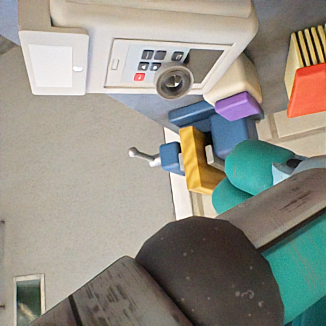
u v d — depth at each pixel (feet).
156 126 3.271
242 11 0.718
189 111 1.800
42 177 3.908
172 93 0.859
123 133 3.450
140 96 1.649
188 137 1.701
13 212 4.042
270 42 1.335
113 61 0.789
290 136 2.650
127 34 0.694
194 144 1.680
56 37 0.656
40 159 3.977
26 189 4.003
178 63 0.813
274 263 0.169
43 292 3.577
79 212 3.548
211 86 0.968
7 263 3.938
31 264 3.750
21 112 4.300
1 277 3.945
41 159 3.969
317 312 0.225
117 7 0.653
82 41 0.678
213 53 0.807
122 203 3.305
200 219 0.183
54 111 4.006
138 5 0.659
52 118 4.002
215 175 1.859
